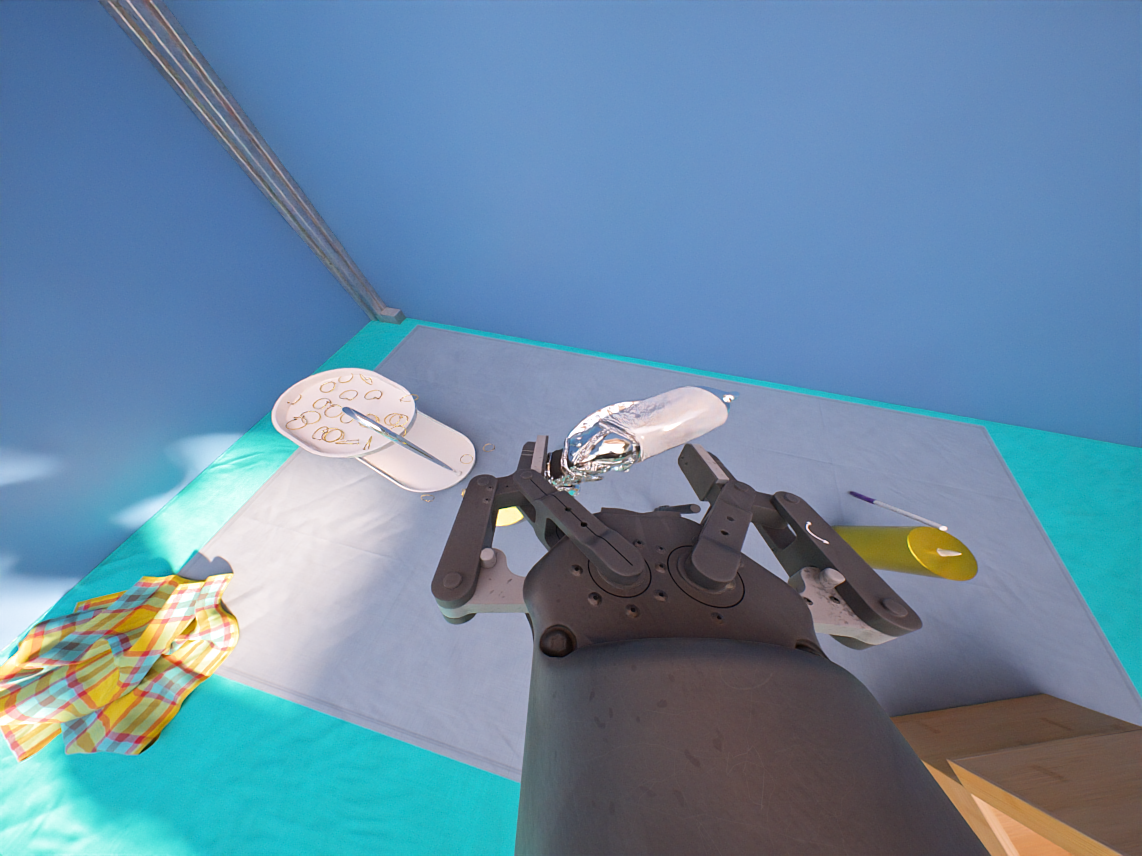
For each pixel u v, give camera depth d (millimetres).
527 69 288
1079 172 267
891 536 379
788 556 112
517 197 406
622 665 54
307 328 601
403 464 512
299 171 446
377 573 429
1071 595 431
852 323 469
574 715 52
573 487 160
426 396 615
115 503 424
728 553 89
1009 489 523
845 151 290
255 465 521
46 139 290
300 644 382
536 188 390
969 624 409
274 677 363
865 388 604
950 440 580
